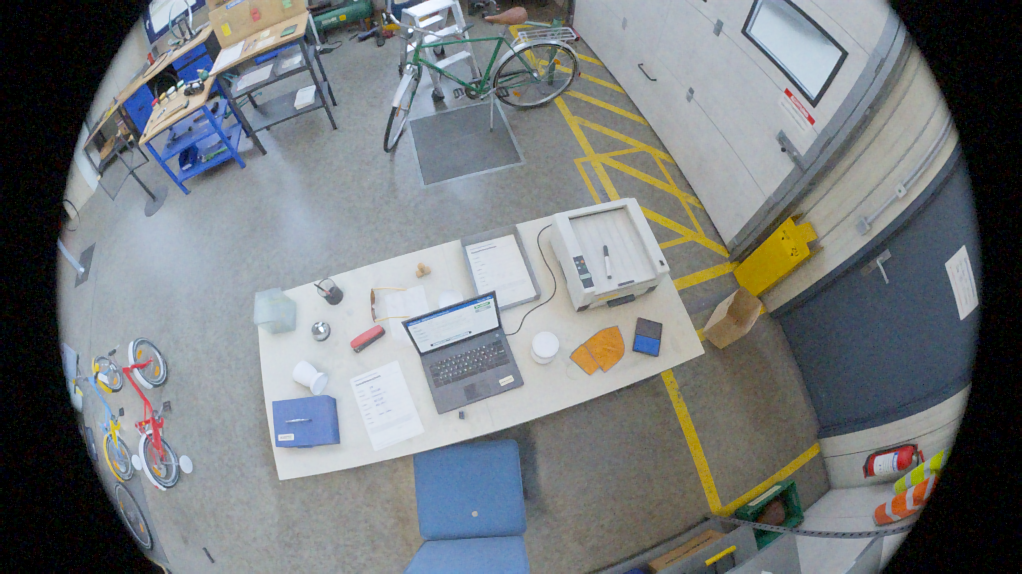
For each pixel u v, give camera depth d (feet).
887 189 4.023
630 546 5.868
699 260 8.339
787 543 3.546
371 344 4.797
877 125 3.797
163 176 9.176
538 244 5.458
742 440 6.681
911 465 3.594
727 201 7.981
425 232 8.382
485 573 3.371
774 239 6.593
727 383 7.180
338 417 4.383
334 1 10.568
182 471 5.732
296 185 8.888
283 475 4.000
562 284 5.236
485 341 4.822
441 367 4.660
